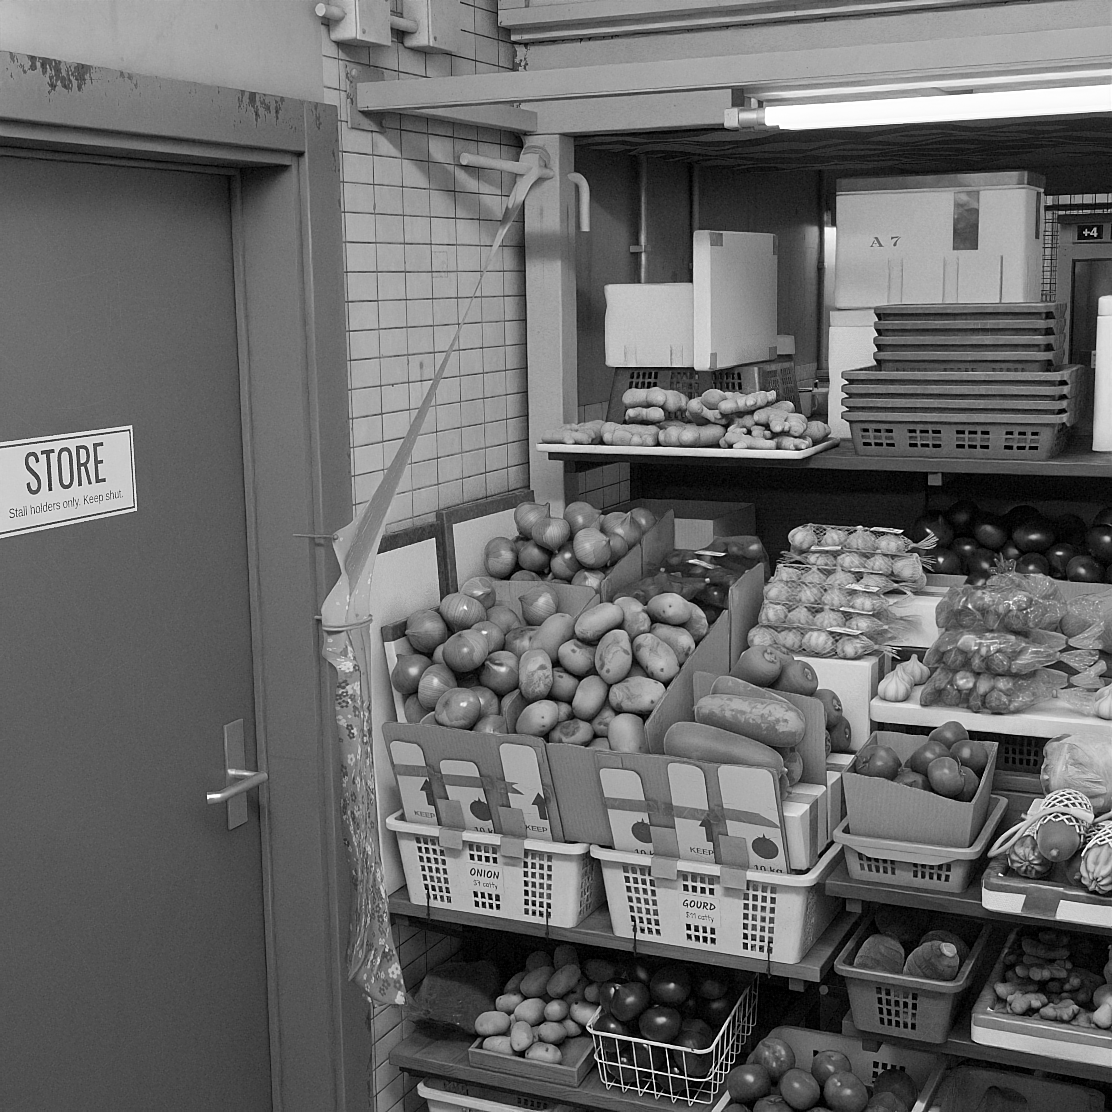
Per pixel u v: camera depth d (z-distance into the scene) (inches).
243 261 108.42
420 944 127.81
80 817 98.02
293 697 112.30
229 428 109.16
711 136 135.01
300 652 111.51
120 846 101.44
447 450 127.54
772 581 129.34
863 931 108.73
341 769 111.11
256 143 101.37
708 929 107.60
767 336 141.80
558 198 134.11
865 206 131.10
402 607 120.24
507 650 117.54
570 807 109.28
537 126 133.88
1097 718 108.41
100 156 95.57
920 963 101.82
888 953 104.25
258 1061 116.17
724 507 143.97
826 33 123.28
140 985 103.94
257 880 114.83
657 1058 112.07
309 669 111.41
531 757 107.84
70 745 96.89
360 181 114.32
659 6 124.16
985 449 119.55
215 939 110.79
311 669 111.35
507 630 119.61
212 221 106.42
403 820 117.39
